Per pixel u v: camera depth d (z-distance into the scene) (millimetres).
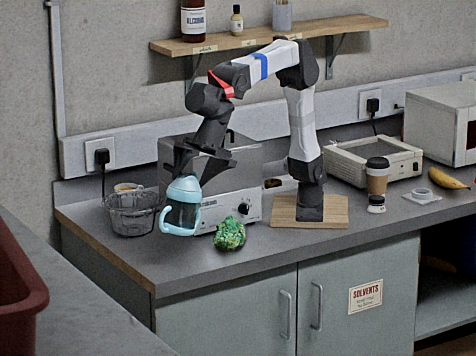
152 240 2685
